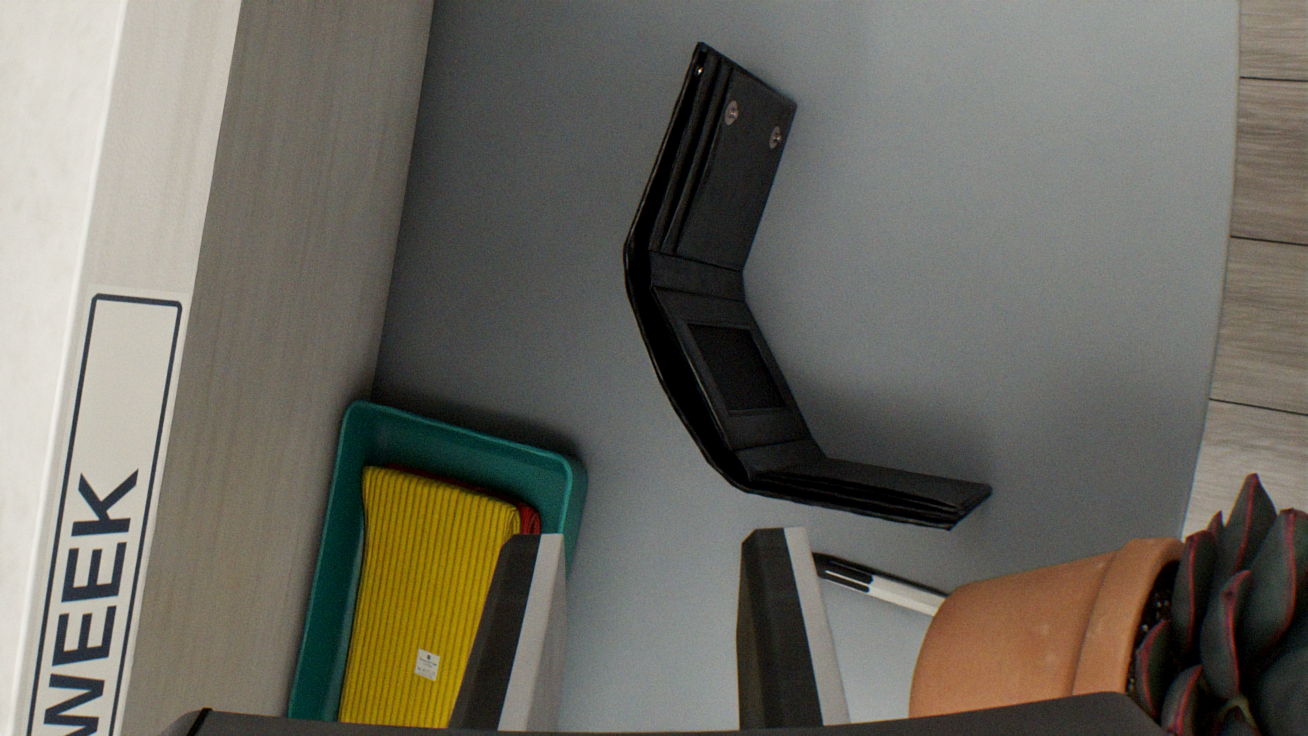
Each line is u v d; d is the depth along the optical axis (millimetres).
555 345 536
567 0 555
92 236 172
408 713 531
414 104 614
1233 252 872
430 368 588
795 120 461
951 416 393
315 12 553
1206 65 322
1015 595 255
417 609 536
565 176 544
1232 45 313
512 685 116
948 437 392
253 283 543
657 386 494
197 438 528
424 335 594
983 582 277
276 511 571
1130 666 218
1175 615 199
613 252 520
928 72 417
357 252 593
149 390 182
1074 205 364
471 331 573
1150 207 338
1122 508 329
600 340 519
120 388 178
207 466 534
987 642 250
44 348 174
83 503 175
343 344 593
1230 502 838
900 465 406
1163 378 325
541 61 563
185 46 181
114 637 182
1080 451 348
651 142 512
